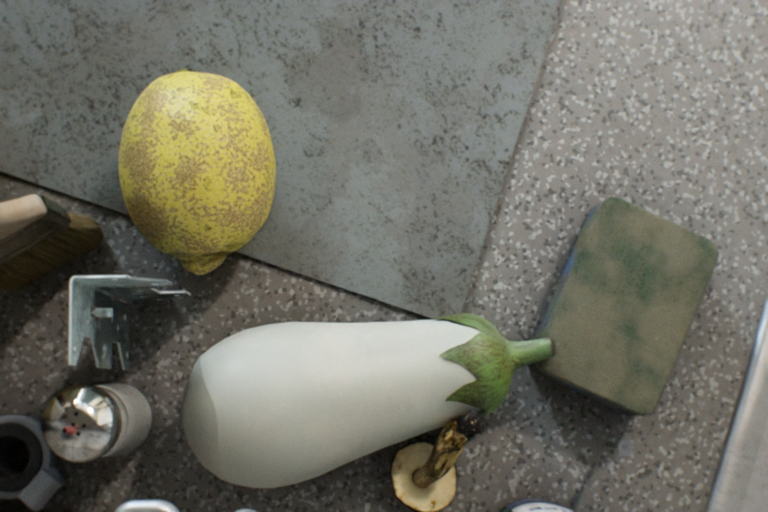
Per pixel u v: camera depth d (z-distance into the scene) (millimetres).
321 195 553
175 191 483
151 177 485
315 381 473
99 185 551
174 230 491
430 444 534
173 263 550
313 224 551
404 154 557
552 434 544
